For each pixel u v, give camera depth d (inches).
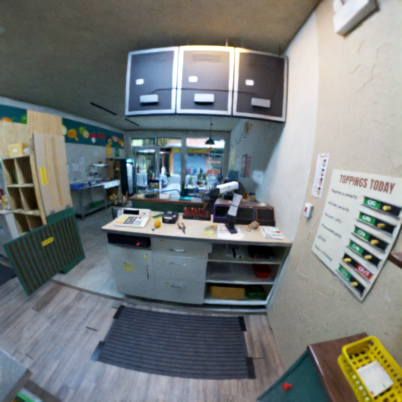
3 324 33.05
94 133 165.89
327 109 29.76
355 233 22.59
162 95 52.22
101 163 180.73
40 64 45.67
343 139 25.98
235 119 158.87
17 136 54.28
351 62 19.32
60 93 80.27
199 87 50.63
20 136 55.93
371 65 15.27
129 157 247.93
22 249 44.64
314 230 35.94
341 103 24.95
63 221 66.64
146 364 36.32
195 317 55.04
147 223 54.92
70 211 72.01
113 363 34.69
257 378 33.17
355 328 18.32
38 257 51.74
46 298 51.17
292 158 48.95
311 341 28.32
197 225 56.98
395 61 10.83
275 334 46.33
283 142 55.61
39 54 39.12
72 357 32.97
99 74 67.51
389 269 15.17
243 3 28.13
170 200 65.53
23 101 75.23
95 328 44.83
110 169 199.25
